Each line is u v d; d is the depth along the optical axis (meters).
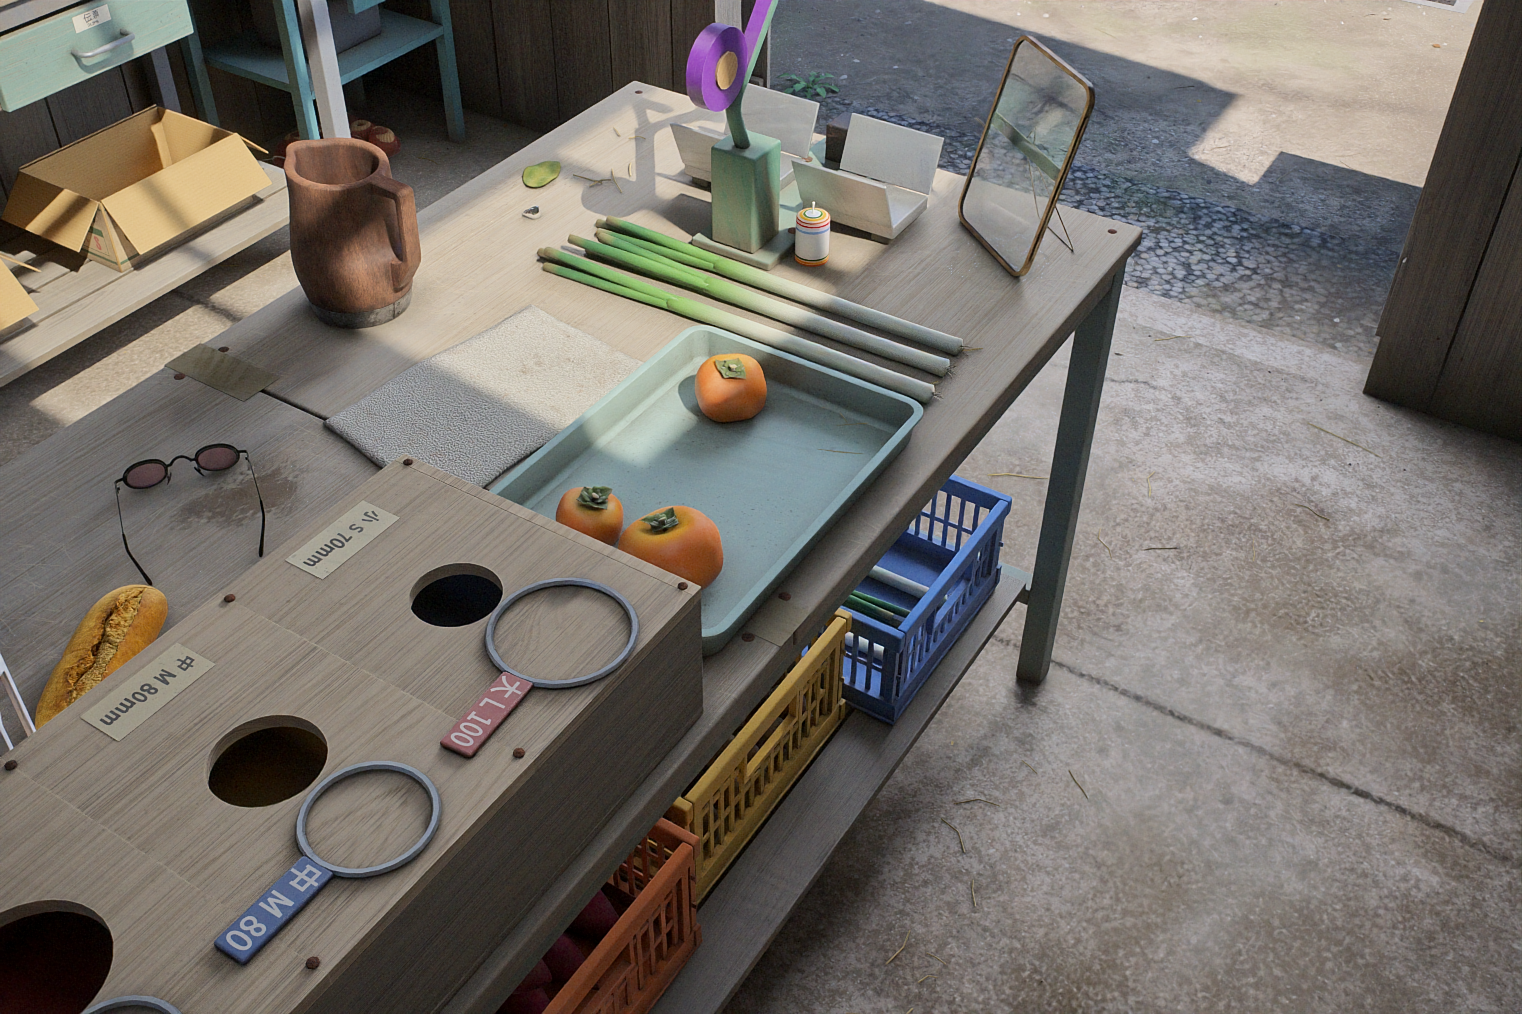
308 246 1.591
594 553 1.163
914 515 1.508
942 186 1.917
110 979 0.875
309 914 0.911
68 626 1.297
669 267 1.718
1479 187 2.586
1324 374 2.959
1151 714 2.269
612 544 1.365
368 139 3.615
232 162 3.007
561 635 1.094
